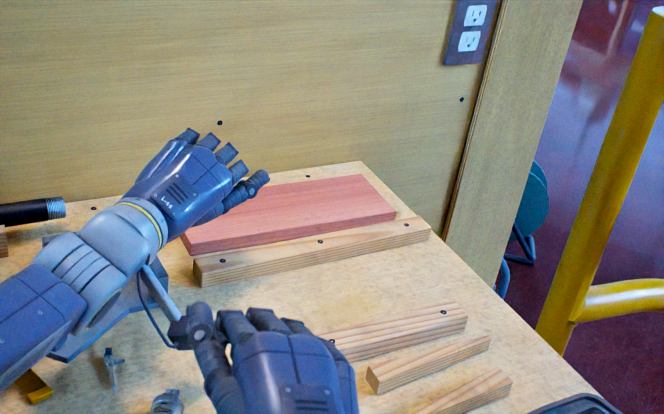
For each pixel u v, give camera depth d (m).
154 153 1.017
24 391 0.722
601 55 4.526
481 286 0.960
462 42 1.155
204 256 0.900
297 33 1.023
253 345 0.474
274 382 0.454
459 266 0.989
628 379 2.213
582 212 1.688
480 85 1.232
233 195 0.815
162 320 0.832
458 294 0.940
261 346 0.472
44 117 0.921
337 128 1.139
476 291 0.950
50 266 0.643
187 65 0.973
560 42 1.245
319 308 0.884
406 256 0.992
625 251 2.779
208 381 0.477
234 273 0.895
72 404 0.721
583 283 1.754
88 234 0.691
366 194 1.069
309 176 1.125
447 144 1.264
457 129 1.257
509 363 0.849
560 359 0.866
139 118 0.980
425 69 1.159
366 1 1.048
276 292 0.897
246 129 1.065
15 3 0.839
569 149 3.418
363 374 0.805
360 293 0.916
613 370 2.236
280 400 0.446
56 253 0.648
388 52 1.110
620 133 1.568
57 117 0.929
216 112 1.028
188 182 0.767
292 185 1.063
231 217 0.978
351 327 0.830
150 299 0.846
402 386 0.798
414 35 1.116
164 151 0.778
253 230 0.961
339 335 0.817
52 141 0.942
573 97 3.928
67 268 0.646
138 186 0.755
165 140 1.014
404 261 0.982
